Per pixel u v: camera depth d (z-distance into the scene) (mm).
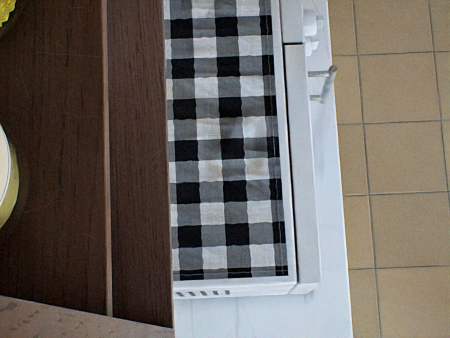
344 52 2374
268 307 1363
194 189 1139
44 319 265
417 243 2262
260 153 1148
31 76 506
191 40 1182
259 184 1139
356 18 2394
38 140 497
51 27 512
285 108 1163
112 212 793
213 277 1114
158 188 797
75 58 508
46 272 481
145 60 823
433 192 2289
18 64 507
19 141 497
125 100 815
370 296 2234
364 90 2350
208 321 1359
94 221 487
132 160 803
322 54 1450
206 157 1148
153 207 793
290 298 1366
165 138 807
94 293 479
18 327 234
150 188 797
